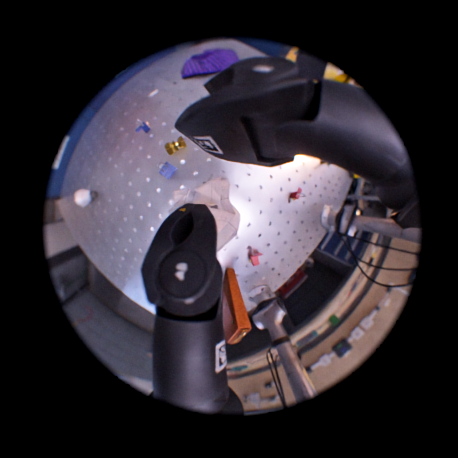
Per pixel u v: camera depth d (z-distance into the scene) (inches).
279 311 8.90
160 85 4.41
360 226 6.90
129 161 6.95
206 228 3.68
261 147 2.82
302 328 16.93
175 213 4.10
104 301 35.90
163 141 7.32
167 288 2.04
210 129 2.28
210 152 4.18
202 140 3.03
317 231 13.36
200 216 4.19
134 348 28.08
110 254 8.59
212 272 2.62
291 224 12.02
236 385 14.02
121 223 8.29
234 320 5.33
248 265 12.39
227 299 8.02
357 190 26.90
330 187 12.08
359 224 7.01
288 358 3.87
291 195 10.76
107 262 8.65
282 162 3.41
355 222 7.57
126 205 8.03
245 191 10.12
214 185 8.65
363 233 18.99
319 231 13.47
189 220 4.70
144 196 8.34
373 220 5.15
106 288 34.37
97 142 4.58
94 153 4.83
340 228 9.72
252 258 10.56
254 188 10.20
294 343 19.29
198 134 2.64
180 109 6.51
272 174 10.14
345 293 15.17
